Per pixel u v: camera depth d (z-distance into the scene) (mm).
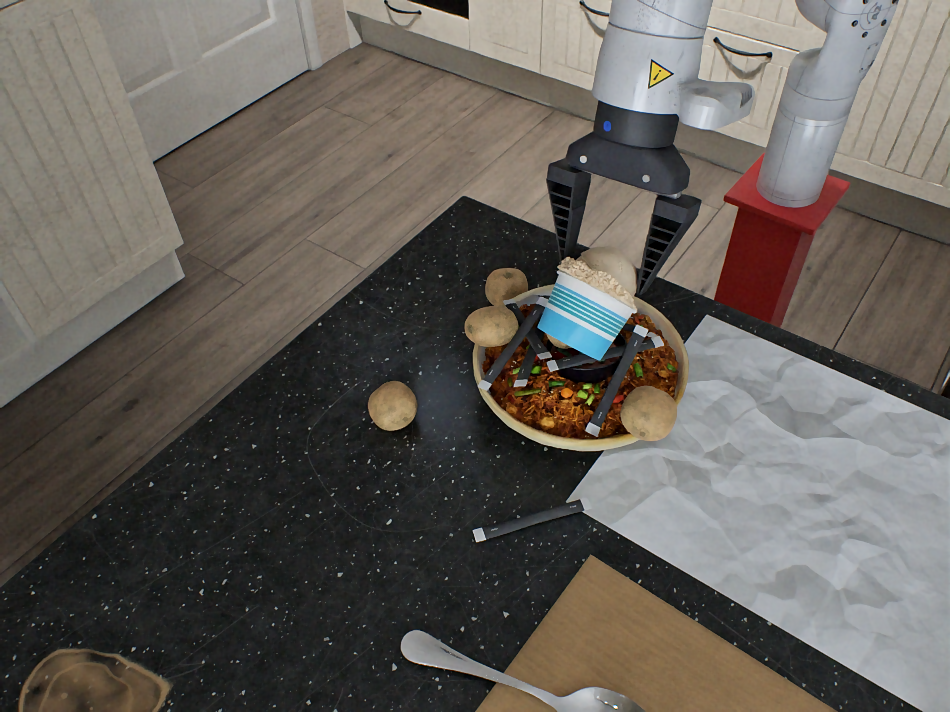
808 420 789
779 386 819
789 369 834
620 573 680
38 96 1678
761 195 1177
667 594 670
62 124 1747
